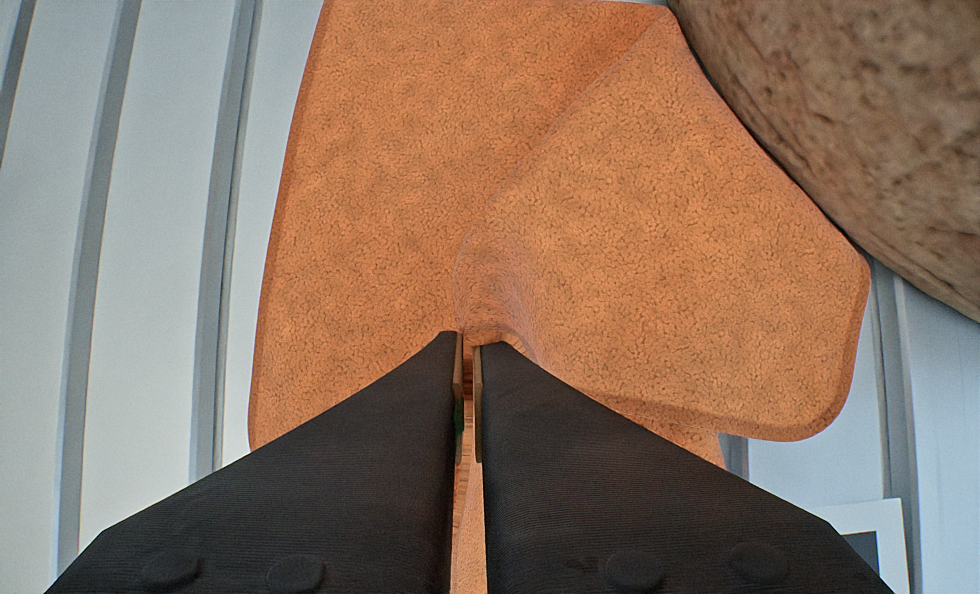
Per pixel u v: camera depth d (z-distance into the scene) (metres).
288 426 0.151
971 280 0.121
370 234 0.161
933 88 0.092
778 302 0.146
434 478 0.059
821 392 0.148
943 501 0.143
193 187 0.175
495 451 0.065
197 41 0.184
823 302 0.146
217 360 0.177
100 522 0.160
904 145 0.106
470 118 0.163
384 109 0.170
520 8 0.165
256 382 0.160
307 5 0.183
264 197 0.172
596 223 0.148
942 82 0.090
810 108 0.121
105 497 0.161
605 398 0.145
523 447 0.064
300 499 0.052
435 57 0.167
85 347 0.178
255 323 0.166
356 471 0.058
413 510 0.052
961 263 0.119
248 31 0.194
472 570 0.138
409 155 0.167
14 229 0.179
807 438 0.146
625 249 0.148
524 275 0.139
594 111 0.146
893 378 0.155
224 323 0.179
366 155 0.167
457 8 0.168
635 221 0.147
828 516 0.145
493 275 0.130
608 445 0.064
